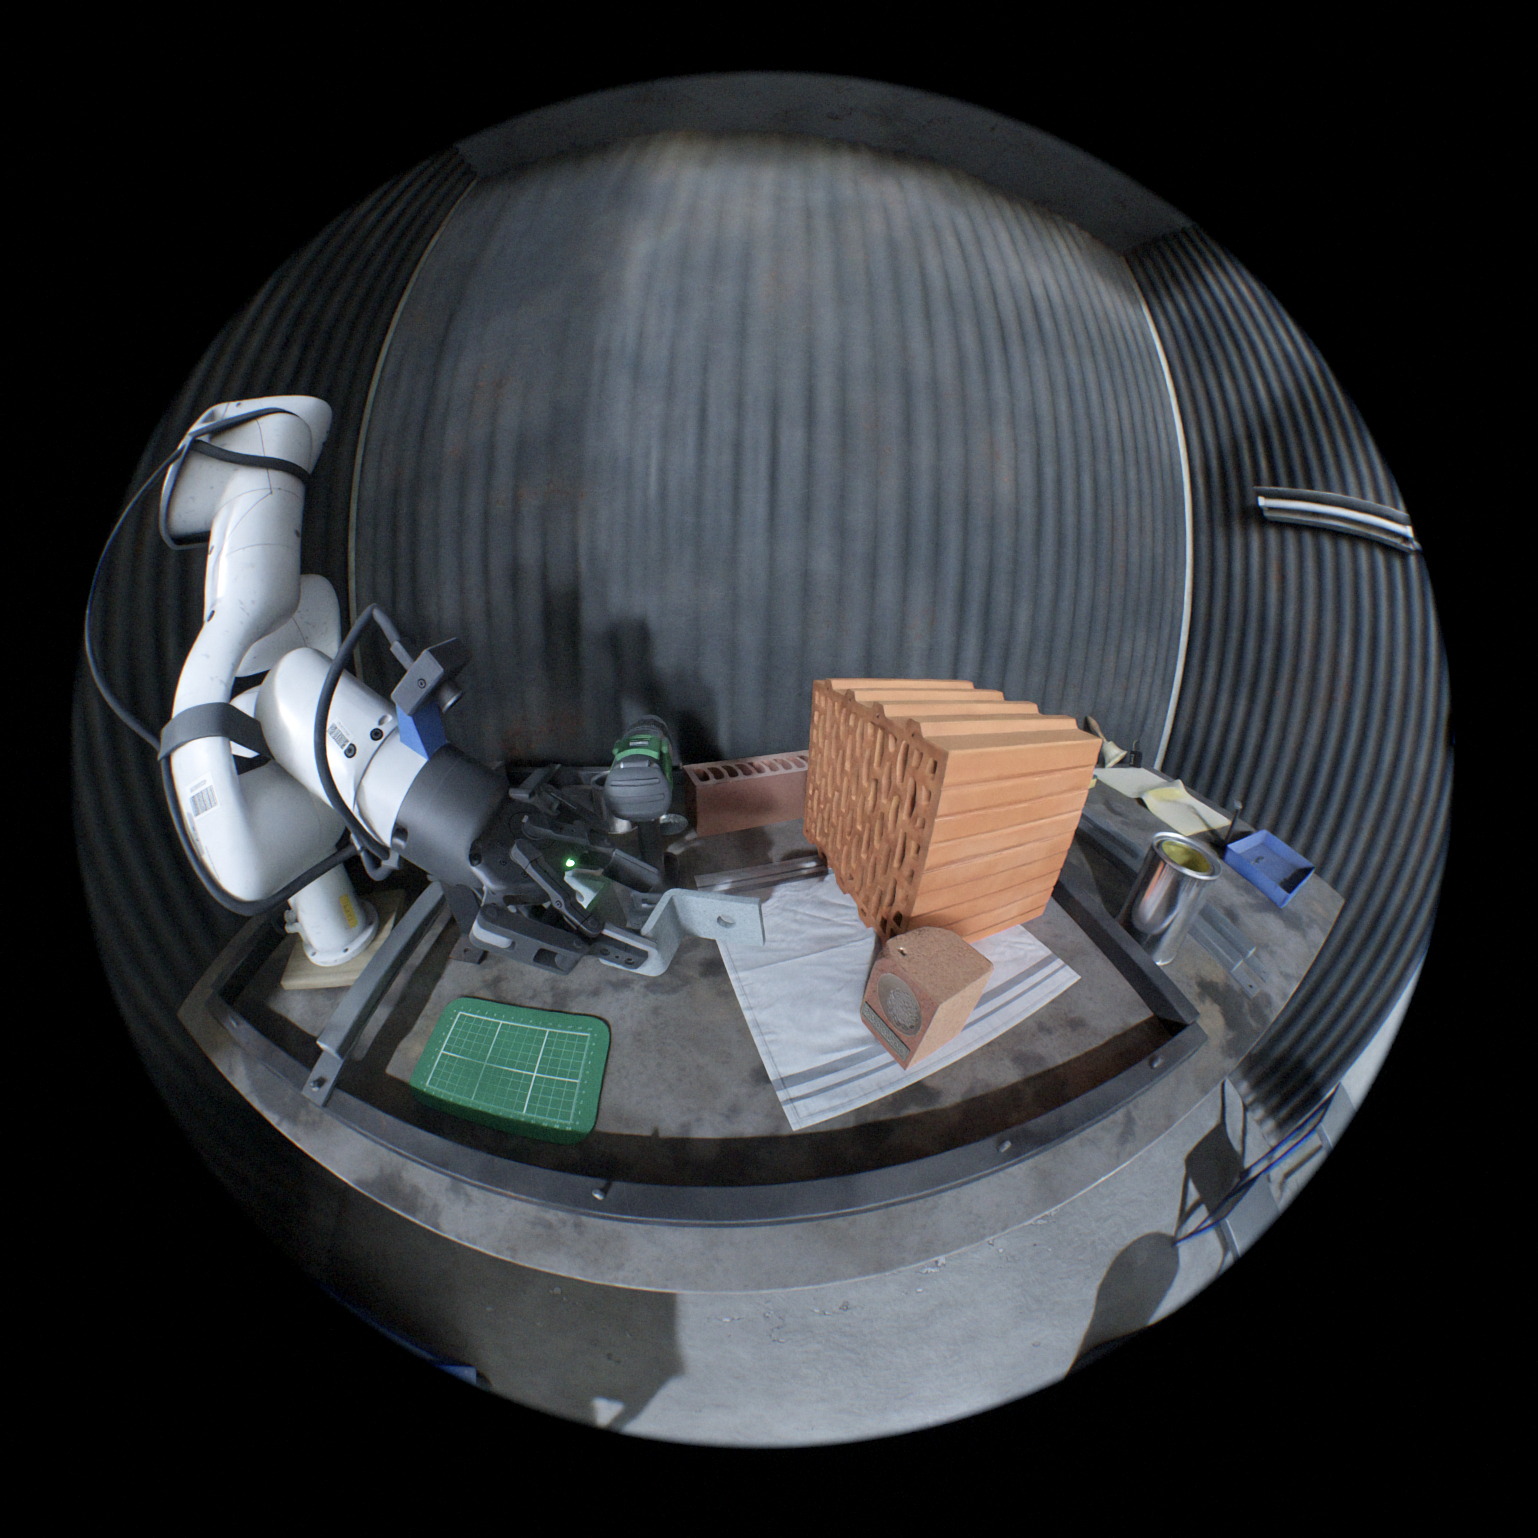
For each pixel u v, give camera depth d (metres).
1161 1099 0.175
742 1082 0.280
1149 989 0.285
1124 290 0.407
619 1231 0.146
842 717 0.499
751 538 0.811
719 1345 0.211
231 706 0.093
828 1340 0.220
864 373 0.670
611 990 0.362
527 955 0.180
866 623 0.887
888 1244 0.140
